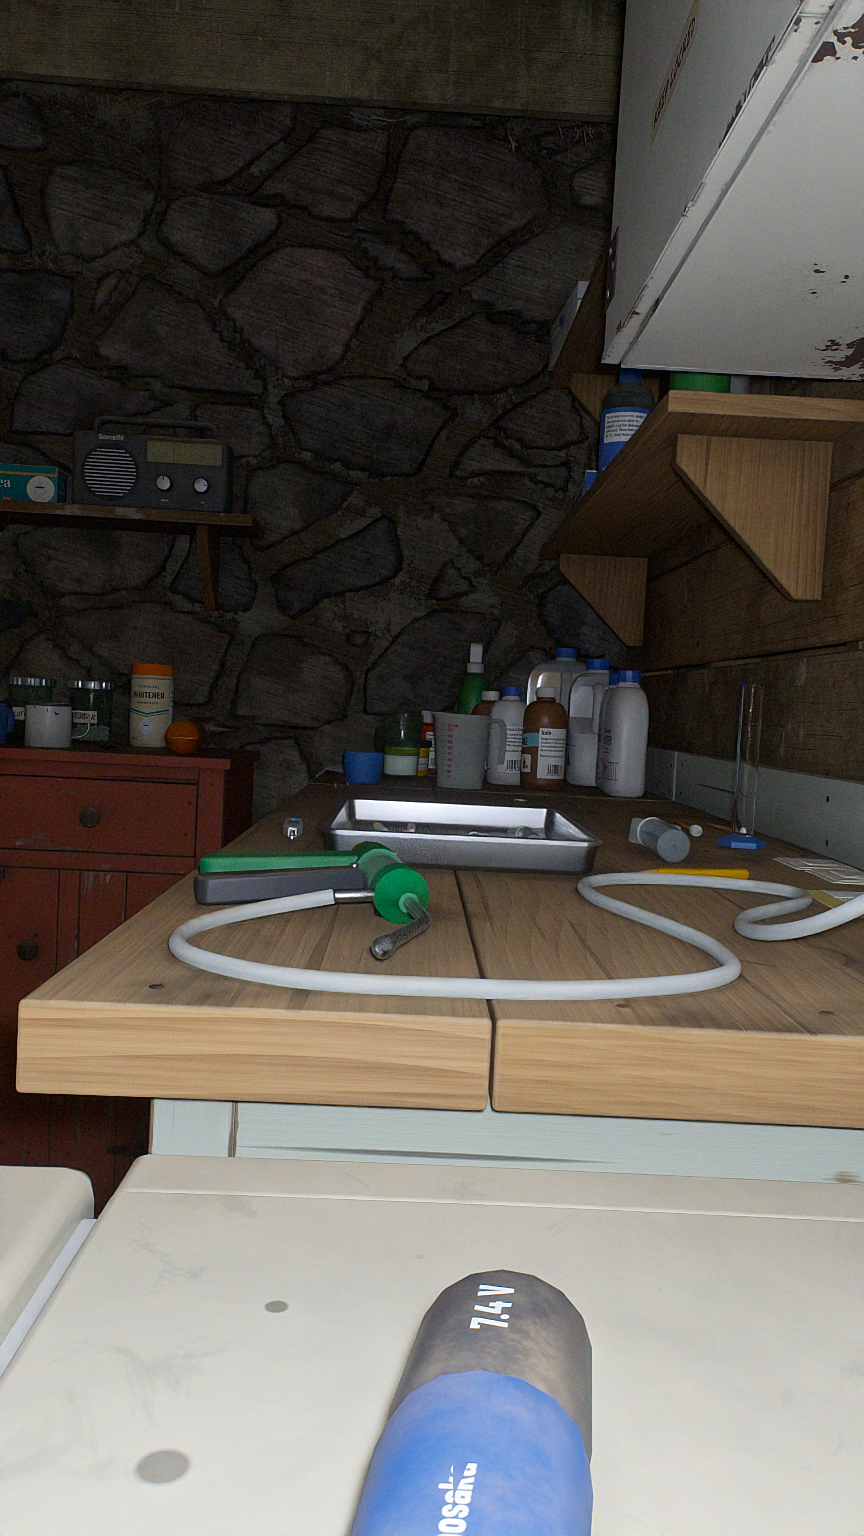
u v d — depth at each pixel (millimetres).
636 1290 375
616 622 2286
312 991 529
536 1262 390
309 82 2119
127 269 2452
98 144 2438
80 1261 375
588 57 2127
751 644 1581
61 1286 360
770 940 666
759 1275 390
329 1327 343
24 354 2443
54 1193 435
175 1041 495
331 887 746
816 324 979
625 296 1013
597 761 2094
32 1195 431
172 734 2142
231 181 2444
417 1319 350
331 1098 498
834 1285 386
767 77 619
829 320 968
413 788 1868
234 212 2427
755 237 811
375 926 691
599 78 2130
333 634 2511
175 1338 334
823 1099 504
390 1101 499
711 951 645
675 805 1788
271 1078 497
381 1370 323
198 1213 413
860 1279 391
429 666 2503
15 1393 305
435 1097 499
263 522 2471
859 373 1107
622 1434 301
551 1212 429
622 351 1083
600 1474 285
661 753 1978
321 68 2118
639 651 2361
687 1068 502
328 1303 356
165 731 2362
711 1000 553
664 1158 536
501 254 2472
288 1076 497
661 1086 502
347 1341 336
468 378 2473
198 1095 496
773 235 807
